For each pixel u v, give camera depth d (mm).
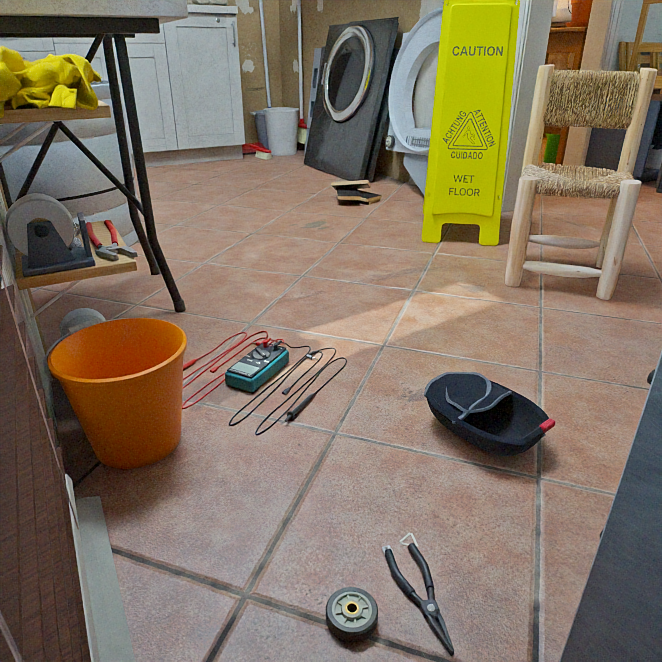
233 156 3633
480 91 1829
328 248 1949
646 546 378
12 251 962
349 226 2199
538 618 665
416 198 2628
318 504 838
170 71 3179
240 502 842
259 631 652
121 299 1546
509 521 806
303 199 2614
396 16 2733
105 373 981
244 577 720
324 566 736
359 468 911
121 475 896
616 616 416
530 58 2126
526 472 901
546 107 1638
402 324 1398
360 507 832
